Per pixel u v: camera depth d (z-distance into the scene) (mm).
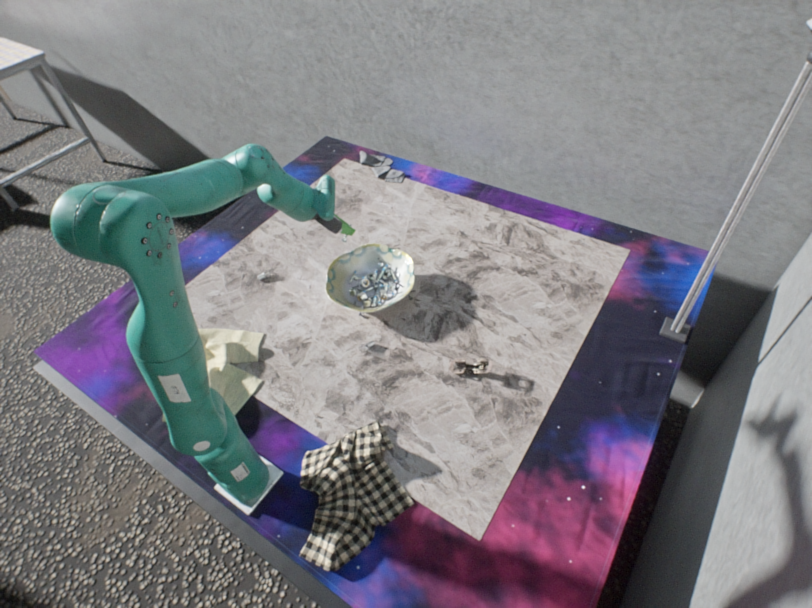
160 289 603
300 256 1576
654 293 1367
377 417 1170
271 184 851
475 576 931
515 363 1244
